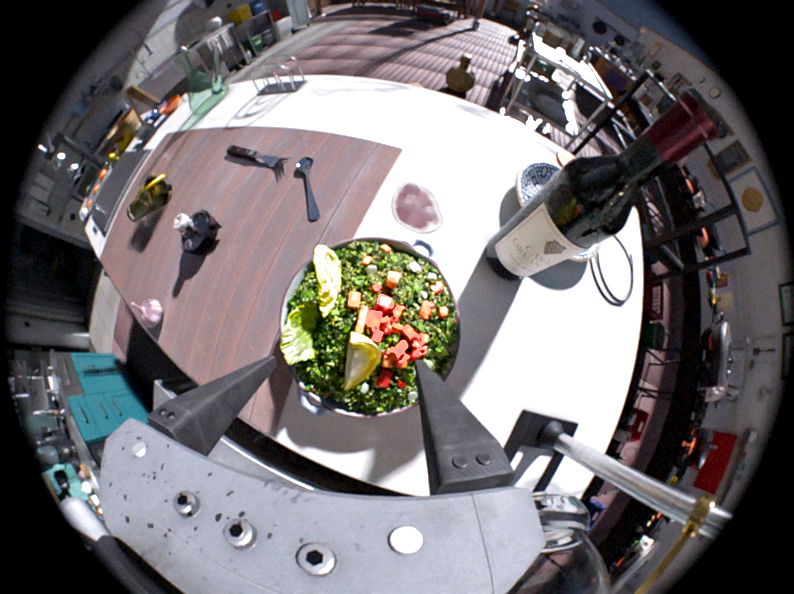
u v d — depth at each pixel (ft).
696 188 1.920
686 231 0.868
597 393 0.879
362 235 0.959
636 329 0.942
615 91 4.674
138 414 2.429
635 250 1.030
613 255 1.007
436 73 5.201
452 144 1.062
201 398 0.206
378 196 0.992
